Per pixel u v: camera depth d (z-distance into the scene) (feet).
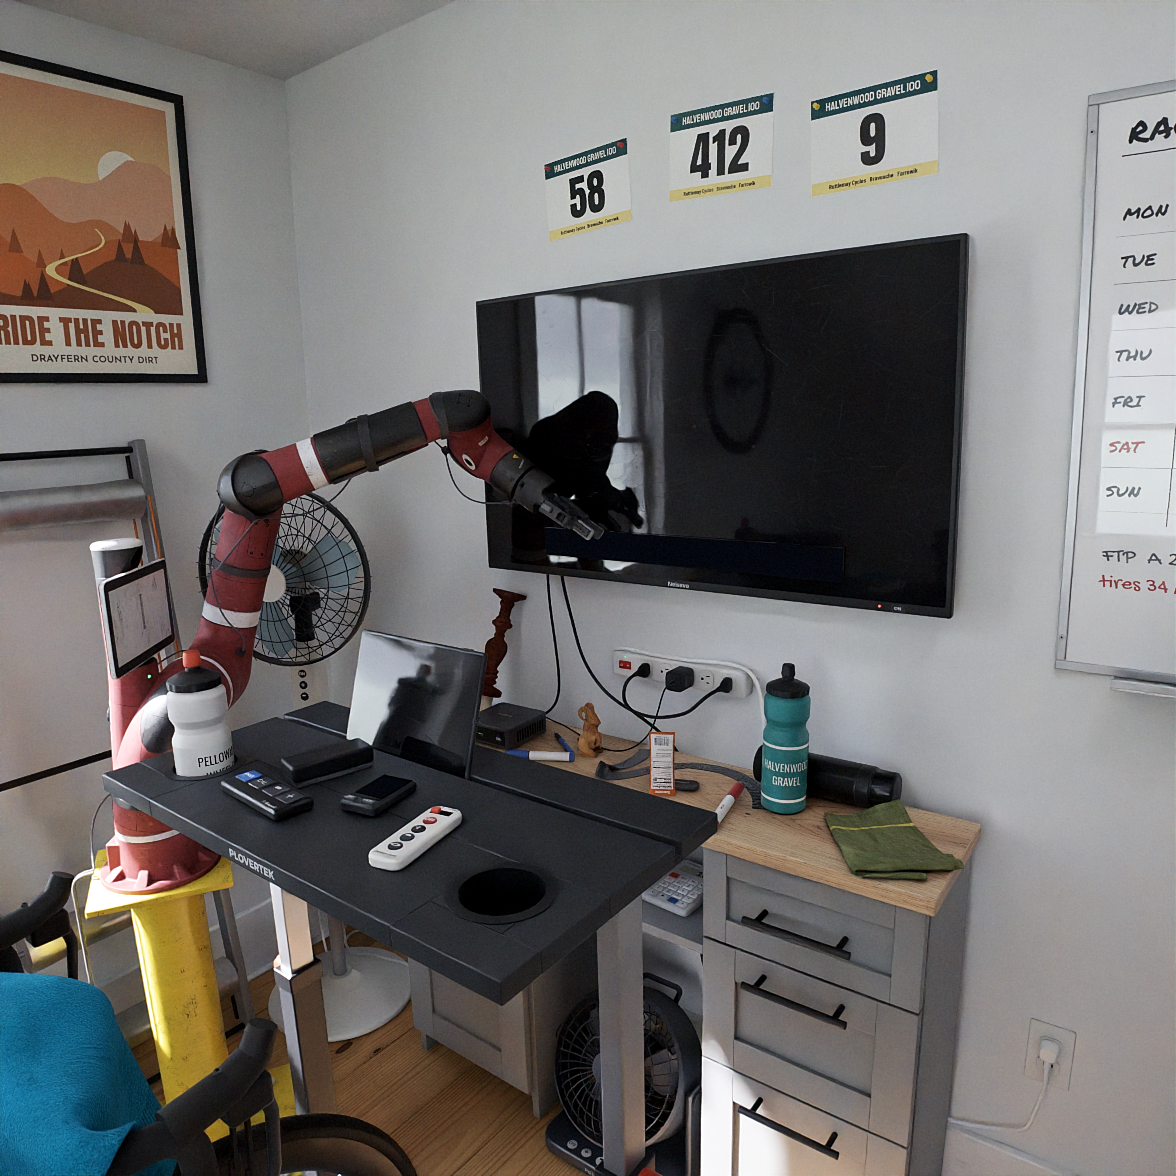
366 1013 6.741
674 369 4.884
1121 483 3.792
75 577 5.974
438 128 5.951
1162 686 3.650
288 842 2.976
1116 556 3.853
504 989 2.212
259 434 7.040
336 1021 6.649
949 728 4.492
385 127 6.266
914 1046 3.886
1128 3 3.470
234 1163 2.185
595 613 5.829
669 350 4.883
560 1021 5.841
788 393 4.493
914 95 4.057
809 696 4.485
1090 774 4.101
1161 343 3.605
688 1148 5.055
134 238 6.036
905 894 3.753
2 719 5.664
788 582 4.678
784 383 4.497
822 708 4.923
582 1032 5.362
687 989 5.896
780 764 4.463
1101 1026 4.247
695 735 5.497
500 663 6.471
